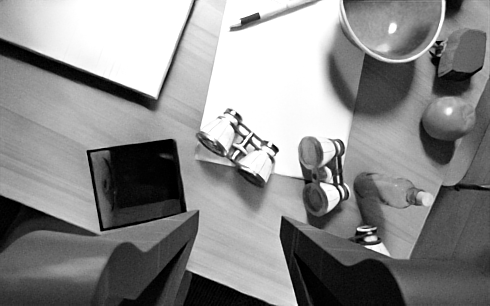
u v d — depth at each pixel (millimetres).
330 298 86
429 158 411
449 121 360
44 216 562
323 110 370
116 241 53
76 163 305
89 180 308
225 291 1115
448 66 377
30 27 277
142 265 63
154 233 79
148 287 86
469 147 780
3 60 287
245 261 352
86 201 308
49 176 299
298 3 350
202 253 339
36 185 297
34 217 558
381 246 359
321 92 369
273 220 359
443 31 411
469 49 380
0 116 288
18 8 274
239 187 347
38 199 298
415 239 410
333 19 369
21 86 291
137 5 299
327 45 368
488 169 1413
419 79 403
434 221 1346
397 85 395
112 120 312
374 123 389
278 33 352
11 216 939
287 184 362
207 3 332
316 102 367
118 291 52
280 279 363
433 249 1349
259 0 346
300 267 96
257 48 347
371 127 388
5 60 287
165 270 92
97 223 312
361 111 383
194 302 1088
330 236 89
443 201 1354
